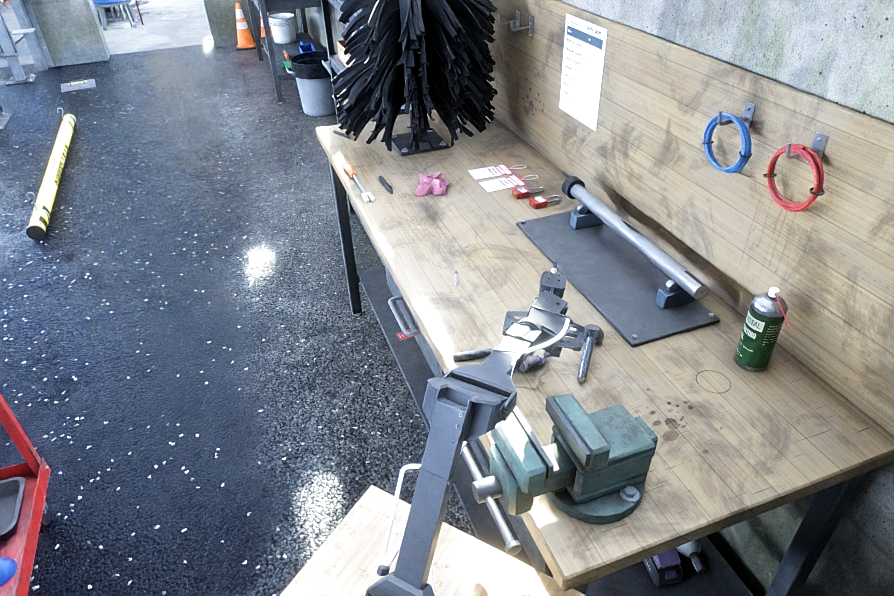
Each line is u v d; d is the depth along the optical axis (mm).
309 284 3177
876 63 1045
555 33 1915
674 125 1498
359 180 2067
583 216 1726
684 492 1050
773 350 1329
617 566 972
